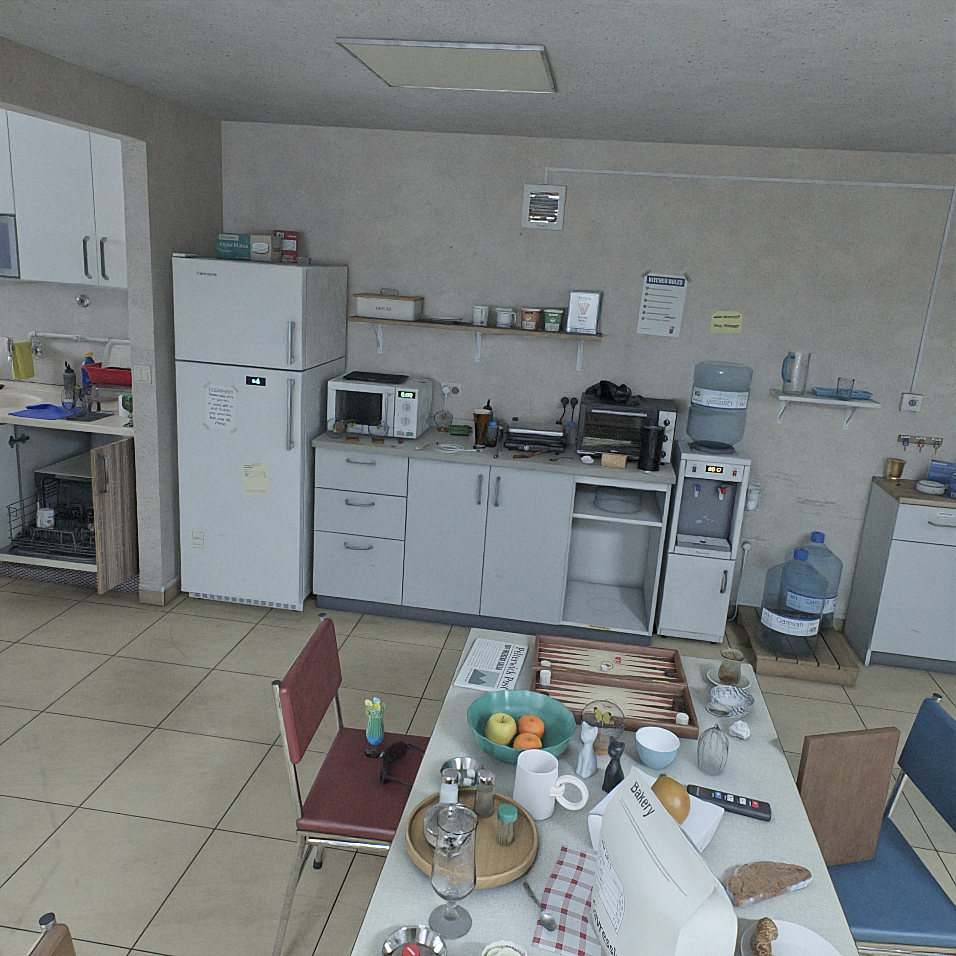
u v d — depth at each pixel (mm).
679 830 1183
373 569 3995
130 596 4158
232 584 4021
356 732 2289
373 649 3774
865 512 4152
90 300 4518
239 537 3953
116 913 2237
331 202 4187
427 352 4298
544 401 4266
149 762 2871
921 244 3821
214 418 3822
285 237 4048
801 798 1718
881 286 3889
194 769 2848
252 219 4271
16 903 2253
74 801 2656
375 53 2448
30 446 4203
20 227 4192
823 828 1866
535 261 4102
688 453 3829
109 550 3852
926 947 1743
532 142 3970
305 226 4238
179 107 3772
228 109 3801
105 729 3044
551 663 2192
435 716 3265
